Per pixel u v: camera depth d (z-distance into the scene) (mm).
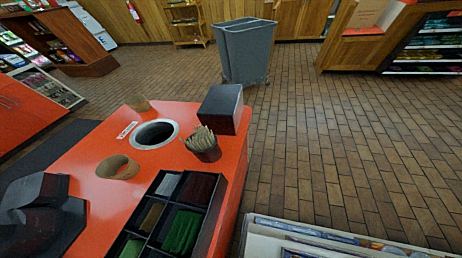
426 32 1437
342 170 1184
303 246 455
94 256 300
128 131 549
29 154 1636
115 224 337
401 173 1125
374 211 976
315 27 2807
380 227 917
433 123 1411
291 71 2353
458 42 1463
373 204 1004
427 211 949
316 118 1601
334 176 1158
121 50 4024
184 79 2514
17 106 1570
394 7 1530
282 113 1706
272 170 1241
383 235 890
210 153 360
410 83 1859
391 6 1576
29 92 1633
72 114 2107
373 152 1265
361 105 1673
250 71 1769
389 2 1617
